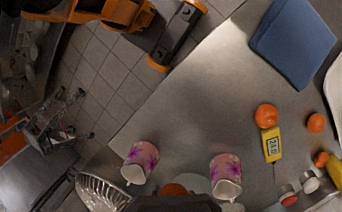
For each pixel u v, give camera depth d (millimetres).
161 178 424
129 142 387
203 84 282
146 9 589
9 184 791
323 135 260
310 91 234
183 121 324
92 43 1227
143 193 521
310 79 209
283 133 286
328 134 255
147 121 344
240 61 250
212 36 243
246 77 259
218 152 340
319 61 188
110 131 1627
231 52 247
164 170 405
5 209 544
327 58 195
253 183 365
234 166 298
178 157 371
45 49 1096
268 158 298
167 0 827
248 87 265
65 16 289
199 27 1013
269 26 193
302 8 161
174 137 347
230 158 318
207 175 380
